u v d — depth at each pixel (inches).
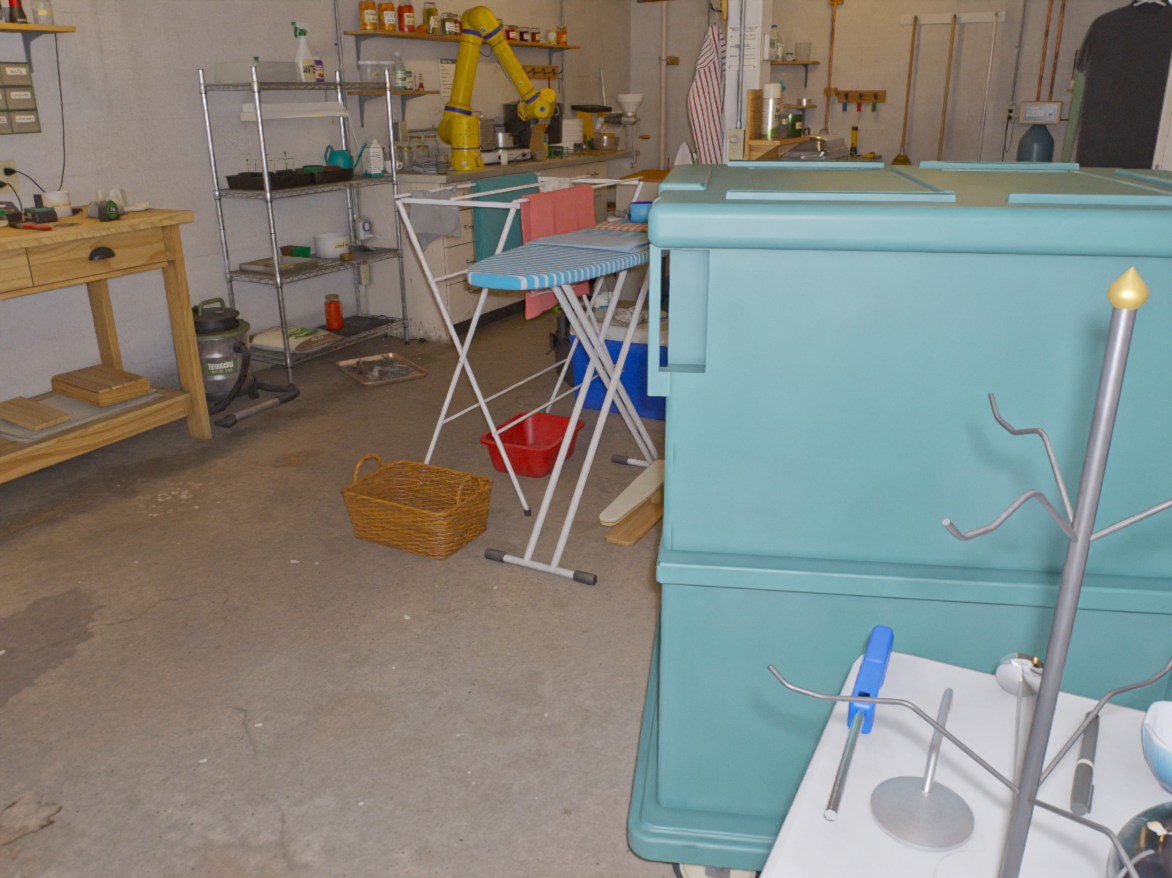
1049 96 248.24
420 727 77.89
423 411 156.25
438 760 73.97
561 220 111.85
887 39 264.63
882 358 45.40
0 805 69.05
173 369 163.29
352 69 190.90
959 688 34.62
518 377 174.48
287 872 63.12
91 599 98.18
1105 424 16.70
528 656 87.72
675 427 48.28
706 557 49.88
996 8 249.32
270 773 72.57
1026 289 43.23
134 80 147.56
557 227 111.42
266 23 169.27
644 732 64.34
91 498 123.32
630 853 64.60
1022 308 43.56
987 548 48.01
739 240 42.91
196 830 66.80
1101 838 27.42
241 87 165.38
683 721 54.63
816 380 46.28
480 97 232.33
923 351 44.97
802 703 52.98
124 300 152.45
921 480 47.27
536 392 165.58
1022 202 42.69
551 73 258.96
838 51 271.87
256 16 167.00
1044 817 28.30
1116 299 15.90
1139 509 46.06
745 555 50.05
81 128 140.92
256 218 174.68
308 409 157.89
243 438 144.72
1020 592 46.87
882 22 263.82
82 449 126.82
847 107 275.68
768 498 48.88
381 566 104.81
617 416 152.84
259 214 175.17
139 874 62.88
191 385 141.04
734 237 42.87
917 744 31.67
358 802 69.53
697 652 52.83
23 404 129.71
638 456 135.90
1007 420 45.52
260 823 67.48
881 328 44.90
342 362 183.17
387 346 197.19
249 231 173.68
